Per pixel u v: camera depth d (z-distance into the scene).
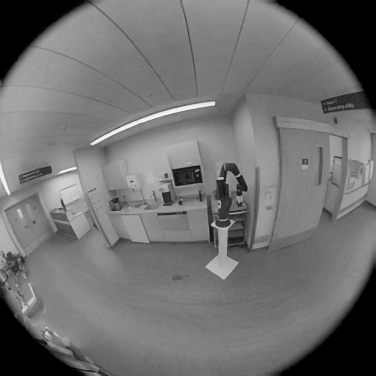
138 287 1.509
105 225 2.490
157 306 1.167
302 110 0.887
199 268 1.788
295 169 1.152
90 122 1.078
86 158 2.107
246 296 1.052
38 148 0.809
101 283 1.507
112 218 2.662
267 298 0.879
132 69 0.509
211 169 2.448
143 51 0.365
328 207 1.549
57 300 0.753
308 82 0.389
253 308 0.836
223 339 0.559
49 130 0.675
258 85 0.810
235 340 0.497
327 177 0.993
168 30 0.232
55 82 0.244
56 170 2.783
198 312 1.018
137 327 0.804
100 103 0.790
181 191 2.722
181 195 2.754
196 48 0.394
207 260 1.926
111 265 2.003
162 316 1.004
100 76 0.448
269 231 1.596
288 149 1.102
